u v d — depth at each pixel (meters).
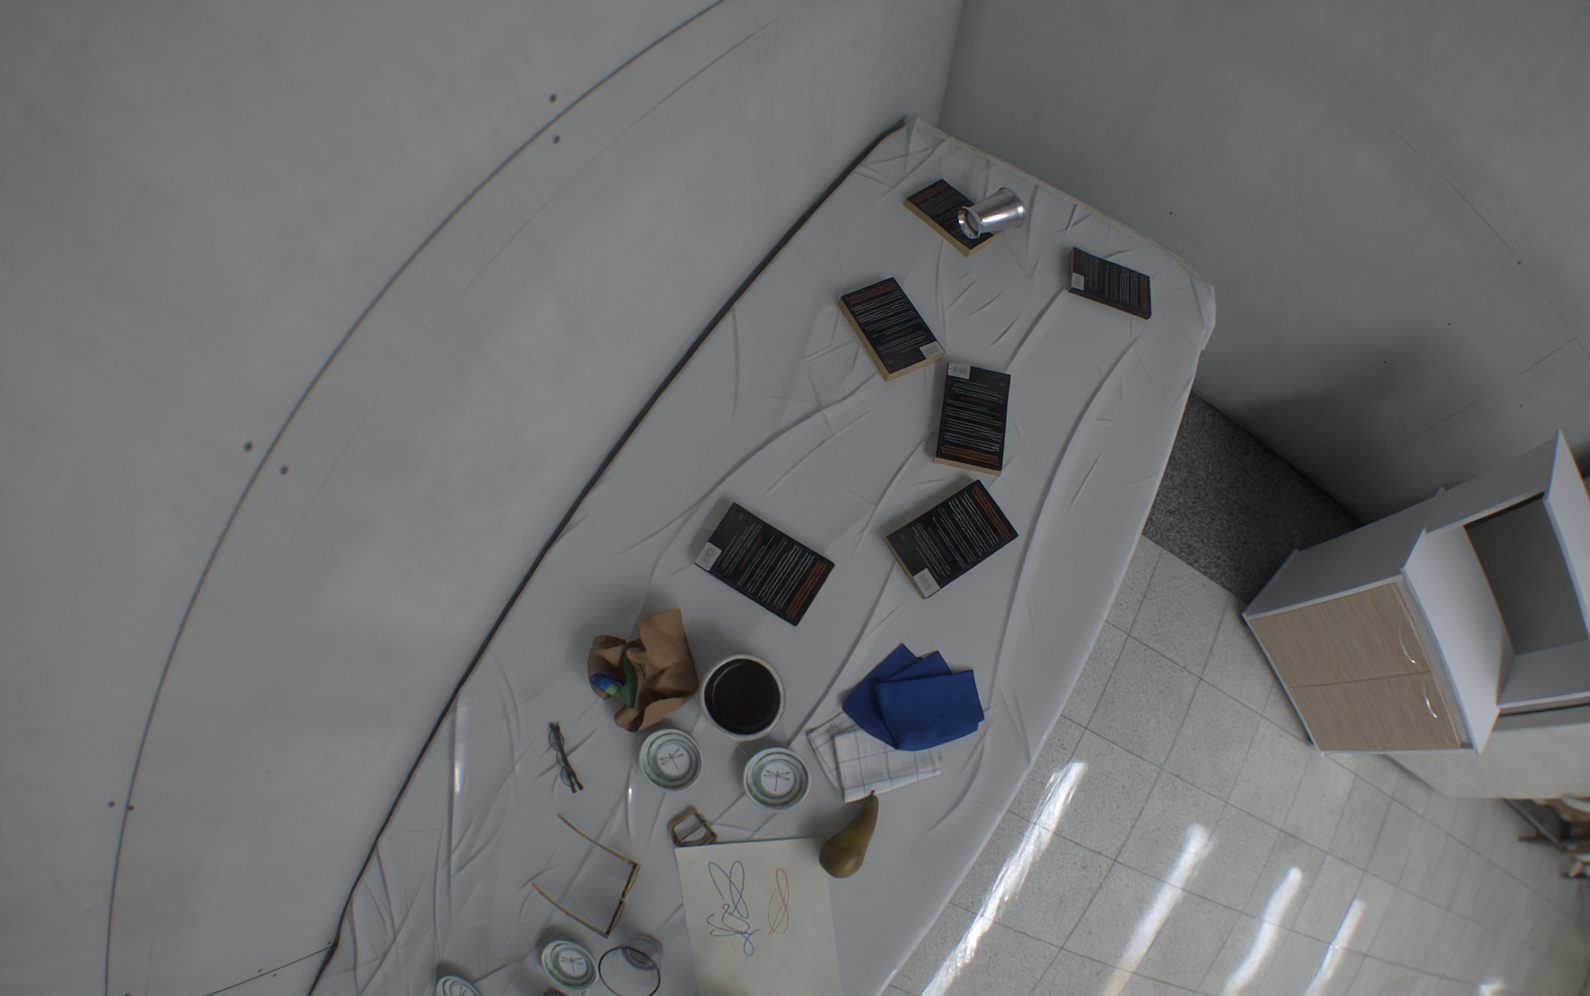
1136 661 1.588
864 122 1.106
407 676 0.695
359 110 0.288
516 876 0.750
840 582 0.906
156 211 0.182
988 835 0.779
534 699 0.839
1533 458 0.670
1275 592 1.522
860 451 0.970
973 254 1.100
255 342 0.310
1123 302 1.053
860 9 0.800
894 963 0.716
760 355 1.018
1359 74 0.678
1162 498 1.742
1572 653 0.625
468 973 0.683
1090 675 1.577
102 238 0.151
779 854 0.781
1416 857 1.298
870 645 0.878
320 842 0.592
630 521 0.927
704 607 0.891
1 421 0.114
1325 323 1.263
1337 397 1.421
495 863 0.753
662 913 0.746
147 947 0.248
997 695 0.856
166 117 0.154
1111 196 1.425
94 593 0.217
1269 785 1.452
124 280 0.180
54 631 0.179
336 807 0.614
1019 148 1.465
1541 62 0.297
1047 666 0.864
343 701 0.576
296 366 0.359
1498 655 0.854
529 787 0.797
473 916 0.720
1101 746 1.514
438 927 0.706
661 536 0.922
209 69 0.162
